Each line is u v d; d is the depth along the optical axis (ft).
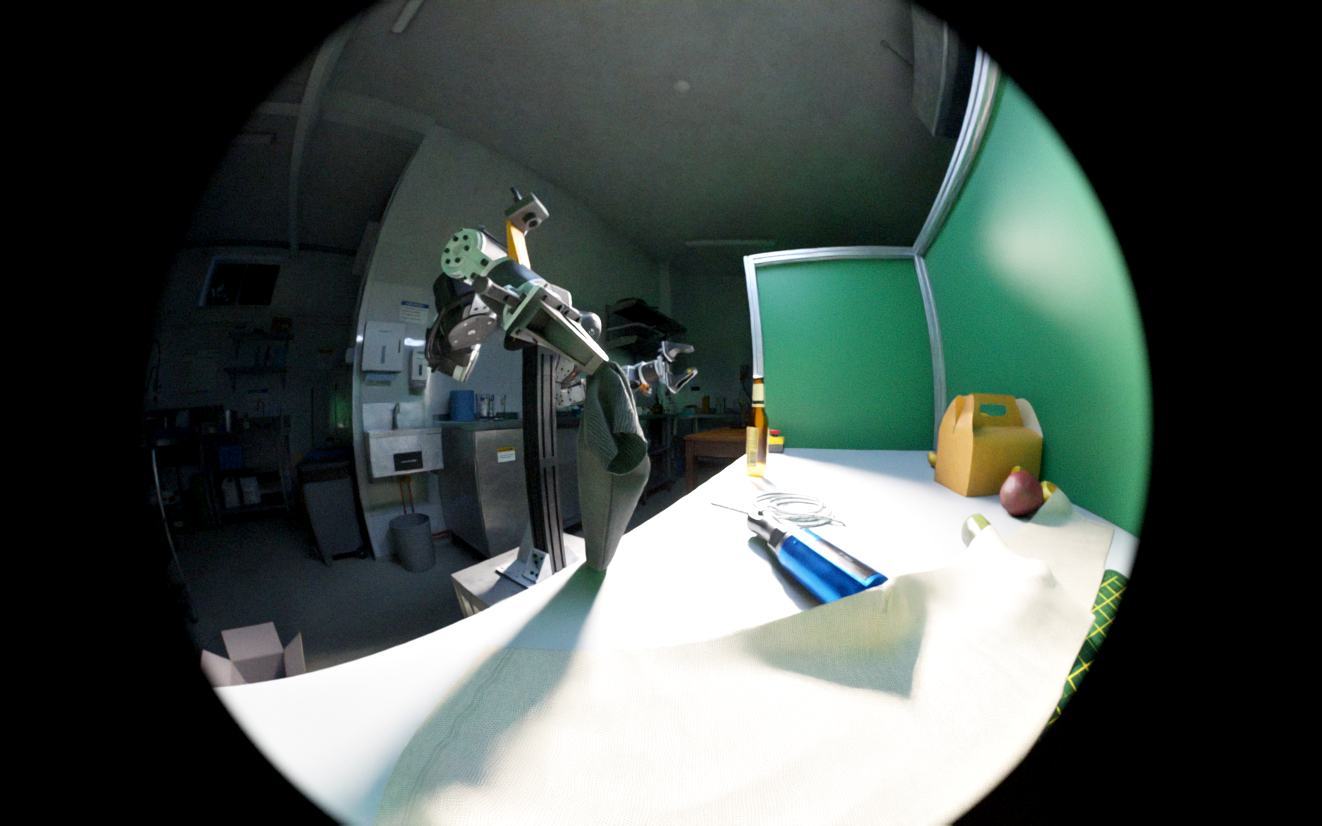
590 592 0.710
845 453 2.806
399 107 2.108
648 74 2.835
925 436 2.489
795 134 3.763
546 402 2.220
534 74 2.608
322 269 5.131
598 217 9.791
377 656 0.288
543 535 2.242
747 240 9.713
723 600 0.656
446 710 0.238
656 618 0.599
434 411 5.337
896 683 0.235
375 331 3.728
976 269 1.145
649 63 2.505
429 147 3.605
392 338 4.069
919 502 1.071
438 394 5.408
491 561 2.384
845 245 7.814
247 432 2.557
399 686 0.245
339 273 5.862
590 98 3.616
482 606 1.767
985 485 0.868
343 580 2.814
